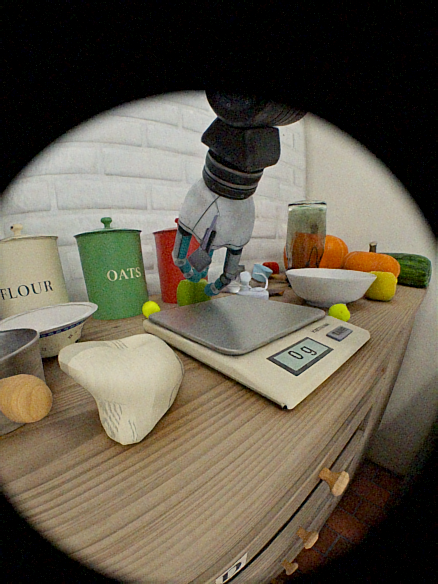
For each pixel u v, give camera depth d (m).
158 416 0.137
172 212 0.582
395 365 0.610
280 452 0.123
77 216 0.444
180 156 0.544
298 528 0.332
